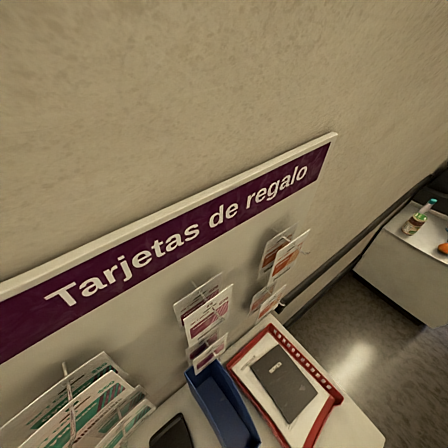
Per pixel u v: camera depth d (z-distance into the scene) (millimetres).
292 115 375
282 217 536
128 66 199
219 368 735
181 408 874
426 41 505
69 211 241
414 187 1756
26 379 321
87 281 284
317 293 1840
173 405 879
